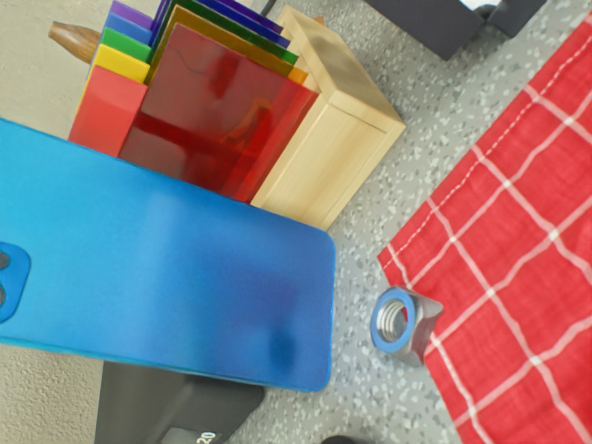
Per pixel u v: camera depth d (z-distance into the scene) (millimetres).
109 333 171
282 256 222
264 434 247
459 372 157
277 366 202
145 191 196
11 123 177
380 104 224
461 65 201
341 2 320
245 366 195
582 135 145
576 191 141
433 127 205
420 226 192
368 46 272
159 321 182
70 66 524
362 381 196
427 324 167
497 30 189
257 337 202
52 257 169
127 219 188
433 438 159
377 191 225
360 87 229
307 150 219
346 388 203
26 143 177
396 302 180
